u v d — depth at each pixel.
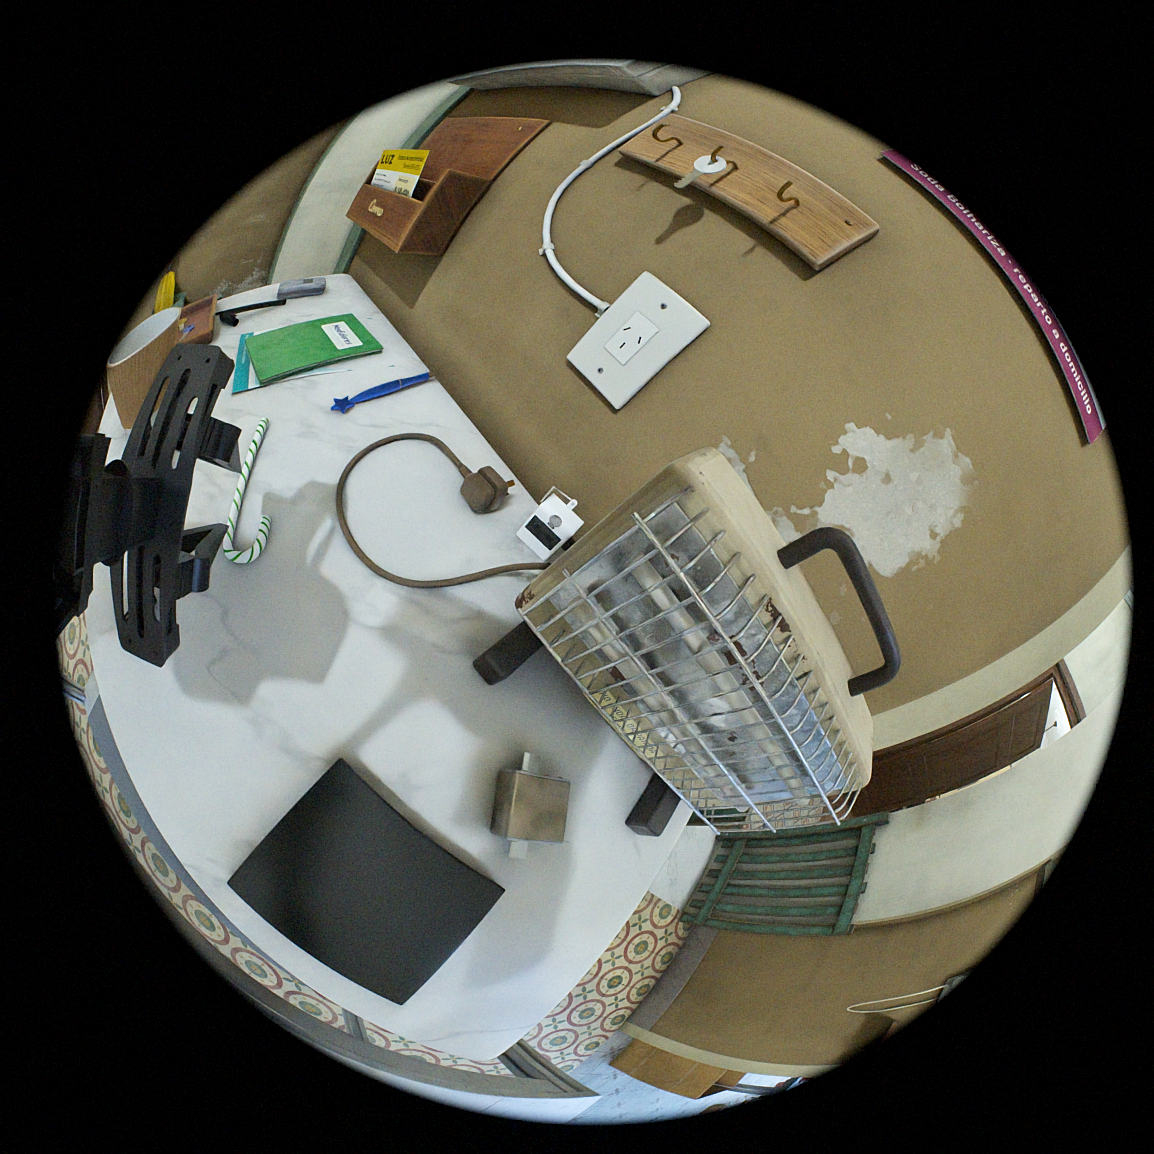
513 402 0.342
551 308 0.263
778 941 0.693
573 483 0.355
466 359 0.341
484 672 0.249
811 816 0.163
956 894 0.255
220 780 0.102
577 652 0.245
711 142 0.078
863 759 0.164
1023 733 0.981
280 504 0.199
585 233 0.201
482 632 0.275
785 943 0.664
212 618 0.138
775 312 0.179
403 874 0.144
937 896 0.318
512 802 0.200
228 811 0.095
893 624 0.237
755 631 0.163
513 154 0.141
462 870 0.167
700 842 1.261
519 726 0.259
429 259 0.280
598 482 0.339
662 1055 0.359
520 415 0.346
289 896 0.086
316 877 0.107
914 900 0.384
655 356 0.242
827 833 0.924
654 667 0.211
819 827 0.969
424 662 0.236
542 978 0.151
